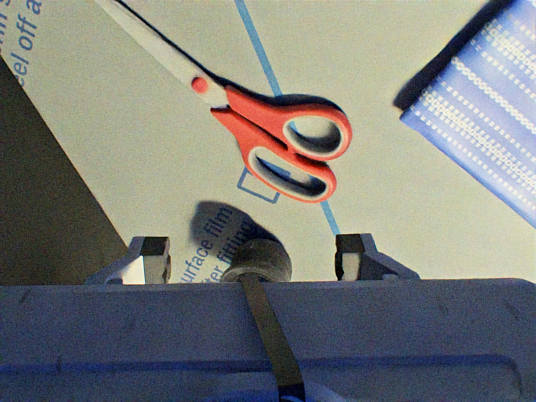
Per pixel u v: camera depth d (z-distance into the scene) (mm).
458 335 168
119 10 370
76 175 458
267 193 439
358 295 184
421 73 362
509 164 374
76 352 161
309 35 362
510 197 386
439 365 161
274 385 132
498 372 159
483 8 333
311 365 160
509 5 321
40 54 407
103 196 473
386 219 432
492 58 337
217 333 168
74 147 449
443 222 424
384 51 359
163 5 369
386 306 180
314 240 457
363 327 171
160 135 427
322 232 451
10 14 393
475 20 338
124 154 444
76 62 405
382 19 348
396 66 363
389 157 401
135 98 413
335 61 368
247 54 377
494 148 370
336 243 240
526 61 335
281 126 390
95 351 162
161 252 225
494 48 333
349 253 226
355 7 347
